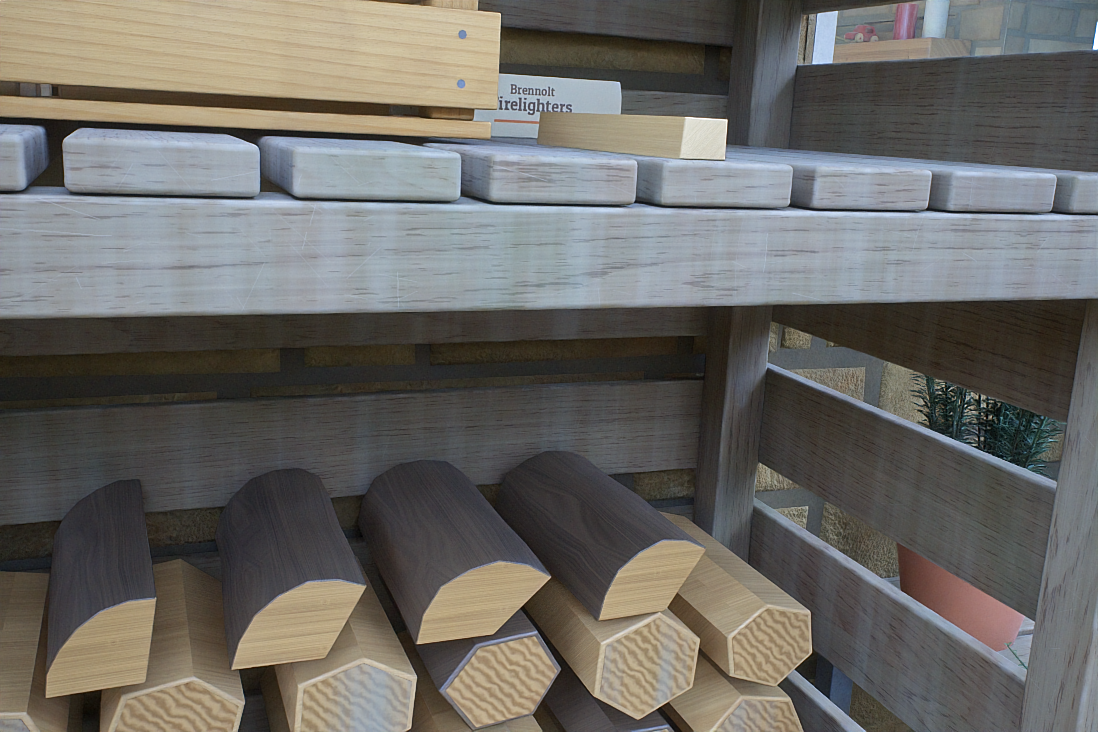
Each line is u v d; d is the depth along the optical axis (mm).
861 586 912
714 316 1037
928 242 527
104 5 461
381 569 849
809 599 983
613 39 975
